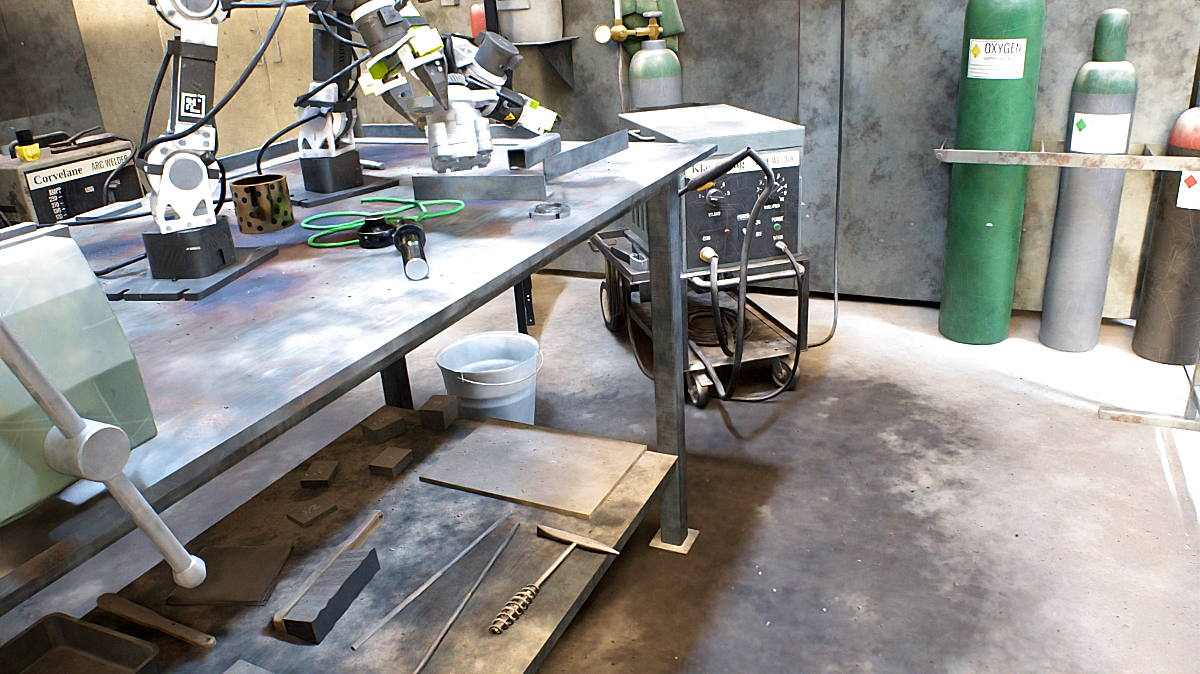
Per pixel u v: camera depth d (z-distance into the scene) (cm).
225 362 78.4
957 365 269.9
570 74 334.3
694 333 268.3
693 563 186.8
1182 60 251.8
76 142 278.5
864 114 297.0
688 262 236.2
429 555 155.5
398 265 103.4
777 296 337.4
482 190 132.0
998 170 259.9
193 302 95.3
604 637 167.2
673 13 300.1
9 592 50.0
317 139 138.1
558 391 270.6
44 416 48.7
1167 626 158.6
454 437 196.5
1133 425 228.3
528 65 343.4
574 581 146.3
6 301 47.7
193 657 133.7
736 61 308.5
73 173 272.3
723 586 179.0
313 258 108.7
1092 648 155.2
